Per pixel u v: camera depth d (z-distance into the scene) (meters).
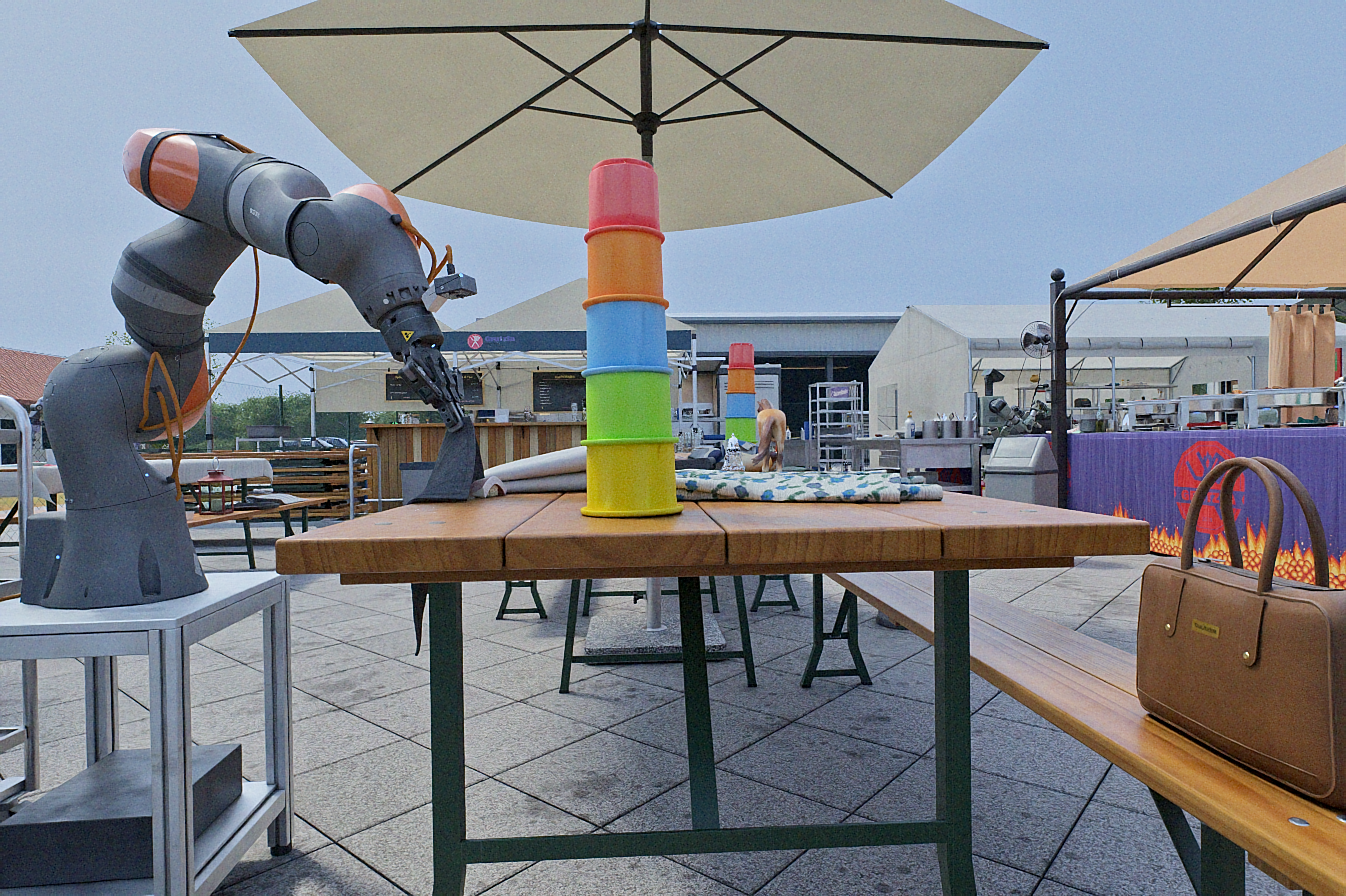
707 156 3.835
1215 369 13.000
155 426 1.324
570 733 2.192
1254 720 0.789
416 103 3.055
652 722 2.268
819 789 1.817
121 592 1.248
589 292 0.737
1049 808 1.707
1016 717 2.268
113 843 1.208
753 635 3.276
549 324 9.209
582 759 2.010
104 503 1.262
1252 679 0.794
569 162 3.831
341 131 3.044
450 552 0.583
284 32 2.387
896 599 1.724
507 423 9.194
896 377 12.266
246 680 2.739
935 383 10.684
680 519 0.684
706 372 15.565
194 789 1.331
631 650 2.869
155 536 1.301
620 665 2.862
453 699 0.788
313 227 0.975
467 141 3.555
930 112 3.032
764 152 3.752
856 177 3.852
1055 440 6.386
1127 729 0.937
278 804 1.517
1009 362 13.649
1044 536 0.609
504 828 1.653
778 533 0.598
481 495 0.999
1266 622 0.784
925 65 2.767
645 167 0.729
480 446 9.363
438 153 3.581
